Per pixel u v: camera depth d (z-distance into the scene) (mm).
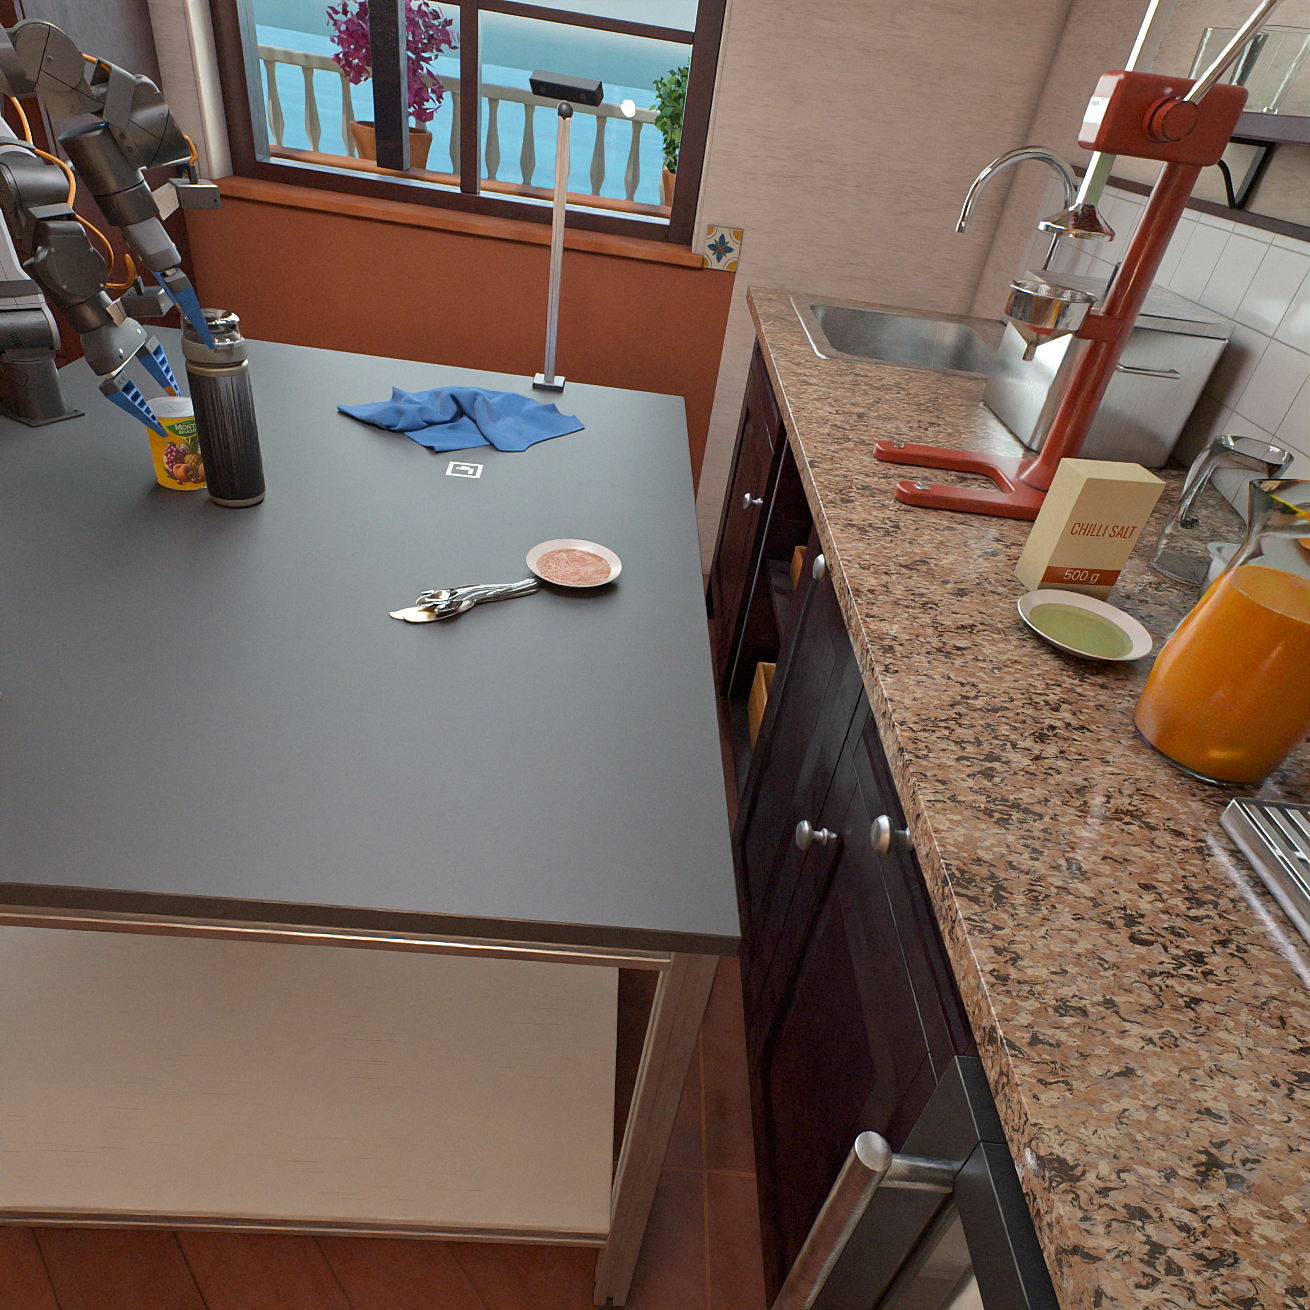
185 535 1076
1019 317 1003
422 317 2341
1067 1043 475
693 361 2392
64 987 1143
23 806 703
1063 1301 395
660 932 682
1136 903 567
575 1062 1145
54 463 1184
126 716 802
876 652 779
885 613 840
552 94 1455
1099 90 912
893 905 760
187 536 1075
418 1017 1168
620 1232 997
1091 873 584
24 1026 1096
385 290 2305
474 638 976
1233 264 1284
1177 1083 465
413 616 988
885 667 760
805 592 1241
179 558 1032
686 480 1426
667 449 1528
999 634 835
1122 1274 385
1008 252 2103
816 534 1216
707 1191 1256
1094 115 914
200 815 718
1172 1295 381
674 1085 826
